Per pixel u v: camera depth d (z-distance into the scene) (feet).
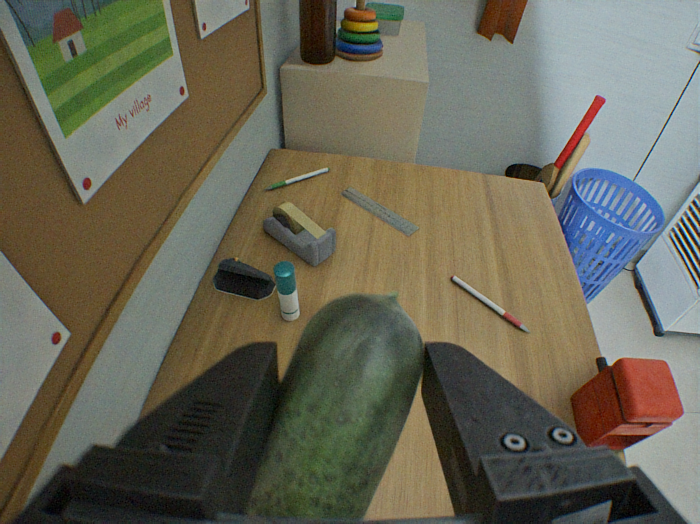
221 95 1.629
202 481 0.236
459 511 0.303
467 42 3.634
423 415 1.388
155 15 1.013
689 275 3.932
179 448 0.292
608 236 4.799
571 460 0.249
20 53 0.600
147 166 1.171
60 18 0.674
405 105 2.474
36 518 0.201
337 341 0.441
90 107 0.843
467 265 1.926
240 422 0.331
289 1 2.435
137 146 1.077
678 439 3.561
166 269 1.451
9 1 0.550
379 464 0.428
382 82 2.375
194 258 1.690
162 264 1.416
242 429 0.325
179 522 0.223
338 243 1.984
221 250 1.908
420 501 1.176
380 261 1.913
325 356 0.440
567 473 0.237
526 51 3.592
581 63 3.561
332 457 0.400
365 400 0.419
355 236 2.026
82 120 0.825
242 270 1.634
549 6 3.212
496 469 0.248
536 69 3.712
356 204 2.208
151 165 1.193
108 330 1.044
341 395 0.418
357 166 2.477
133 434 0.304
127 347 1.228
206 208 1.747
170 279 1.492
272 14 2.162
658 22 3.056
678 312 4.022
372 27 2.408
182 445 0.297
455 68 3.862
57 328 0.831
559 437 0.303
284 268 1.432
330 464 0.398
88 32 0.769
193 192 1.492
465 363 0.438
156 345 1.428
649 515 0.208
